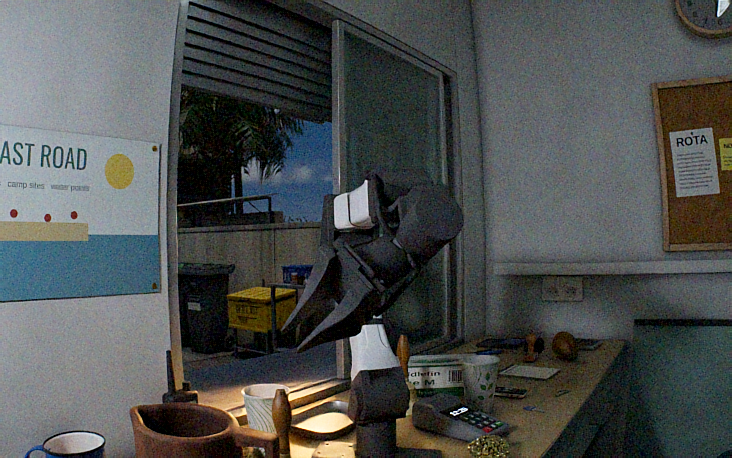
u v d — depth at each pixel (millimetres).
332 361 1380
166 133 811
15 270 589
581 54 1614
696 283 1375
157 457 402
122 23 732
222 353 5717
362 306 560
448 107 1709
